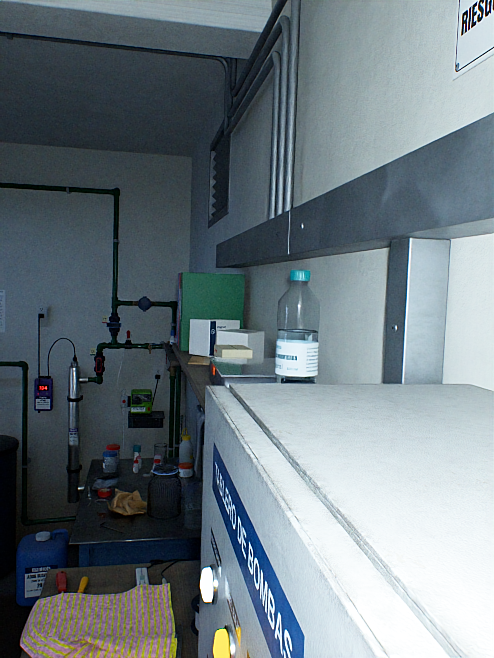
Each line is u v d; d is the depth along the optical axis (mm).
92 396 3857
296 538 222
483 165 431
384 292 792
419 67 704
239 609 338
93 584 1835
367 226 649
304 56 1208
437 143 499
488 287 556
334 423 389
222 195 2466
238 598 342
